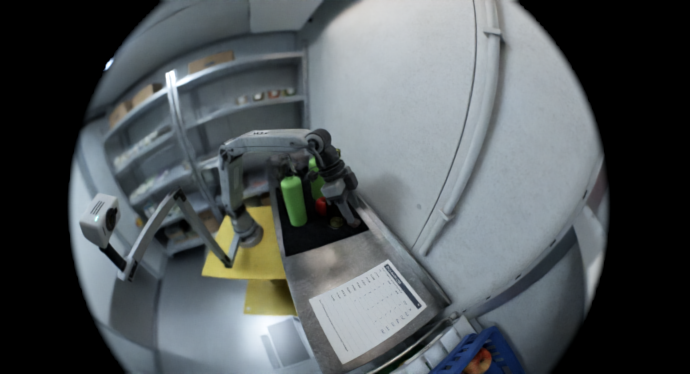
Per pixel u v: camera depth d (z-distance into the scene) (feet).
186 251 4.350
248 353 2.344
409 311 1.199
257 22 1.160
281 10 0.991
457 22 0.334
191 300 2.999
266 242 2.592
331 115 2.565
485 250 0.796
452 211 1.031
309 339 1.033
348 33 1.274
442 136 0.940
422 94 0.939
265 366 2.178
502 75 0.341
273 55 2.341
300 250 1.753
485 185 0.734
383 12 0.715
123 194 1.687
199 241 4.260
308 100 3.509
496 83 0.379
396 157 1.486
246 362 2.139
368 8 0.793
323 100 2.678
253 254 2.379
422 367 0.614
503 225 0.647
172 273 3.468
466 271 0.971
